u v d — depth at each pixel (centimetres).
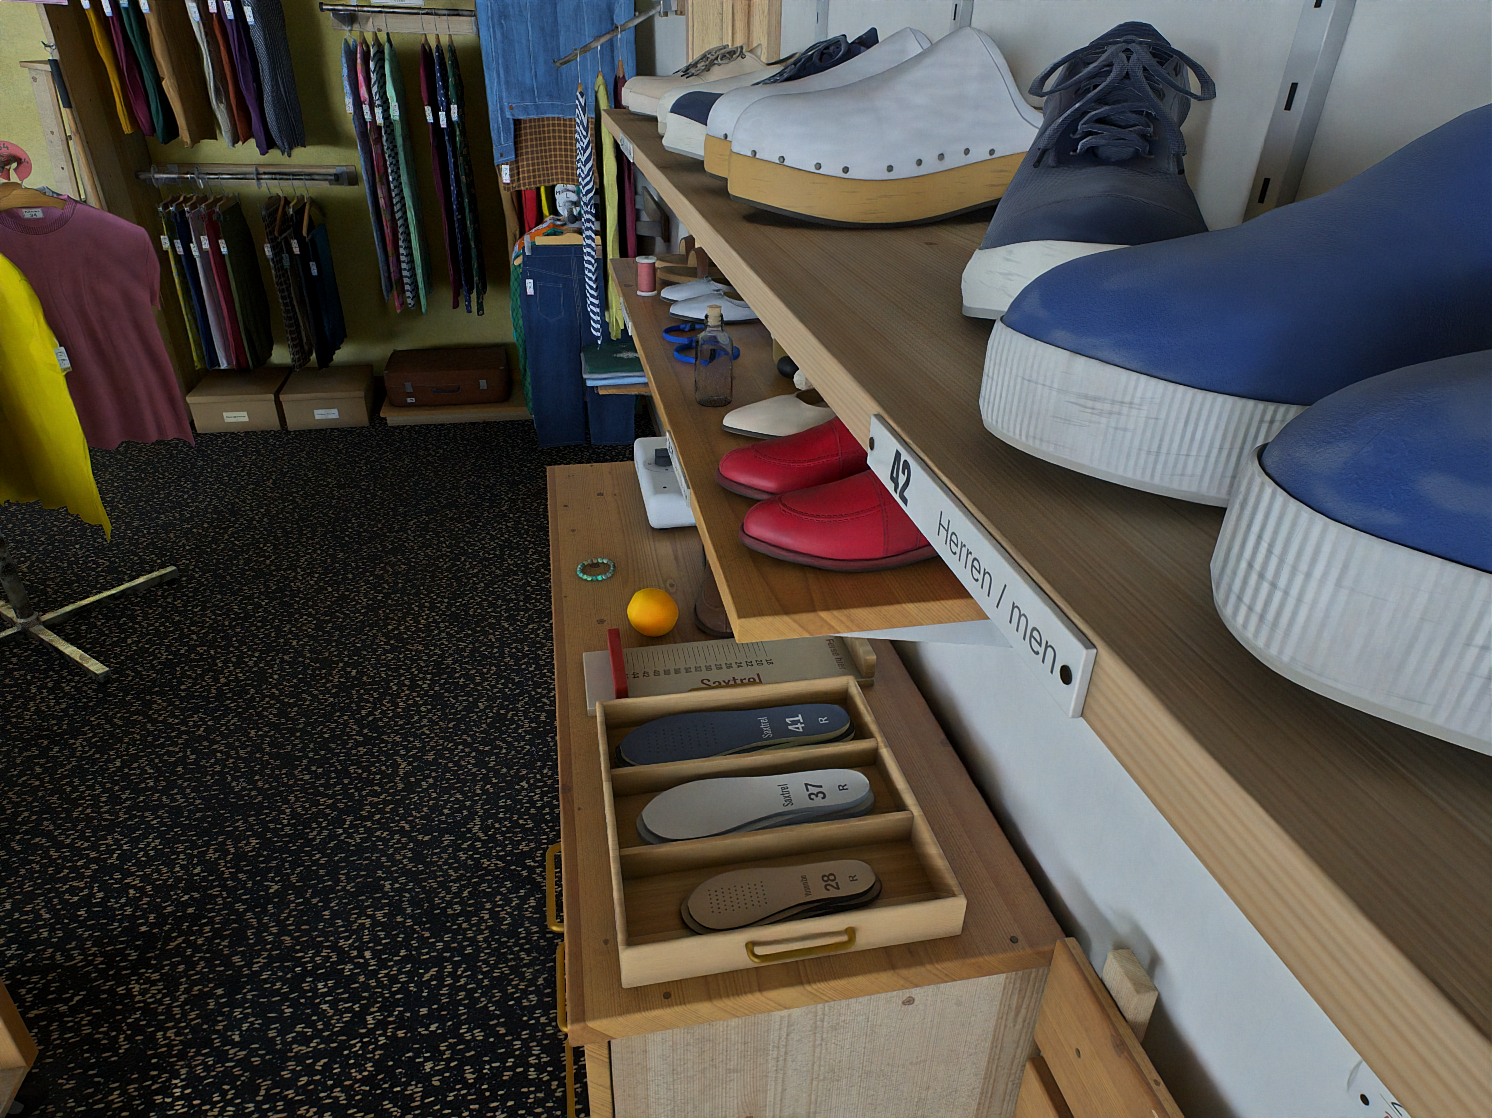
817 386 38.6
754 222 62.6
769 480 76.5
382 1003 178.7
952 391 33.2
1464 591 14.5
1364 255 24.0
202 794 226.0
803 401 94.9
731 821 94.3
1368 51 51.4
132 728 246.7
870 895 88.0
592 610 133.3
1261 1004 65.1
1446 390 15.4
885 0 118.3
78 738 243.0
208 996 179.8
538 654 278.7
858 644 119.2
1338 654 15.8
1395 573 14.9
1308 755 16.5
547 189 404.8
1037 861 95.4
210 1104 162.4
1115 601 20.9
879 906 88.1
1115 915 82.1
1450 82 47.1
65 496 240.7
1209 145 63.5
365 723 249.6
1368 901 13.7
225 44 358.5
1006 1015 89.7
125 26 349.7
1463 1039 12.1
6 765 234.2
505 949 189.3
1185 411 23.1
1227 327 23.0
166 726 247.5
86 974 183.9
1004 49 89.7
